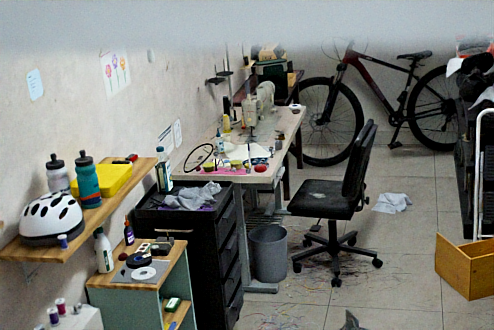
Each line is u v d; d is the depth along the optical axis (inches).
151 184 137.85
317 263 163.49
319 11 13.10
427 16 12.72
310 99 234.73
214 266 125.67
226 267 129.05
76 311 76.62
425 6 12.66
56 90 101.28
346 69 228.23
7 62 89.13
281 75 186.29
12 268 90.63
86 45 14.38
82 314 76.36
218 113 183.84
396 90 227.34
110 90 118.94
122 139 124.11
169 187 132.55
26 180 93.70
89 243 111.92
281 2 13.19
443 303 144.29
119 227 123.17
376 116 232.09
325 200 153.40
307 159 220.34
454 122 227.27
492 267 142.82
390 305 145.05
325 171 215.95
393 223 179.74
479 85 169.08
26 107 93.55
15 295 91.36
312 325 140.47
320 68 229.96
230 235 137.24
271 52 196.17
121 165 107.79
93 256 113.35
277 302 149.26
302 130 239.55
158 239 118.60
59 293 102.64
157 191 134.47
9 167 89.77
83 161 95.21
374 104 230.68
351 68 227.76
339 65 209.31
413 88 216.78
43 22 14.39
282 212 188.75
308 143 240.44
